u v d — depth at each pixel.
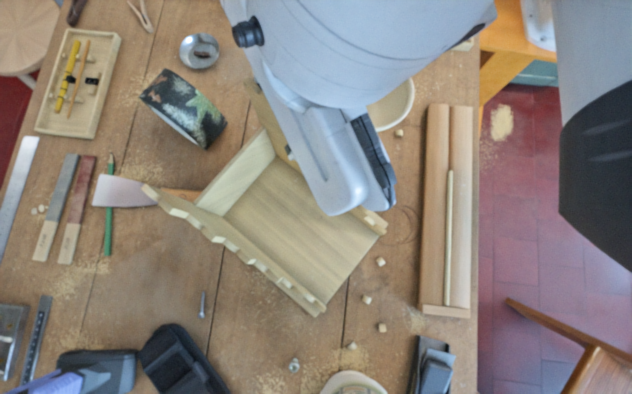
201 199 0.320
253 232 0.405
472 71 0.457
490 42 0.568
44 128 0.448
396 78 0.110
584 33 0.080
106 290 0.403
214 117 0.372
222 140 0.443
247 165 0.362
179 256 0.410
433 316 0.388
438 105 0.425
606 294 1.198
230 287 0.401
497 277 1.219
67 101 0.455
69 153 0.438
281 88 0.165
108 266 0.409
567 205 0.089
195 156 0.439
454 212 0.395
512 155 1.321
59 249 0.415
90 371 0.341
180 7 0.491
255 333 0.389
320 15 0.082
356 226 0.404
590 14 0.077
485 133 1.343
